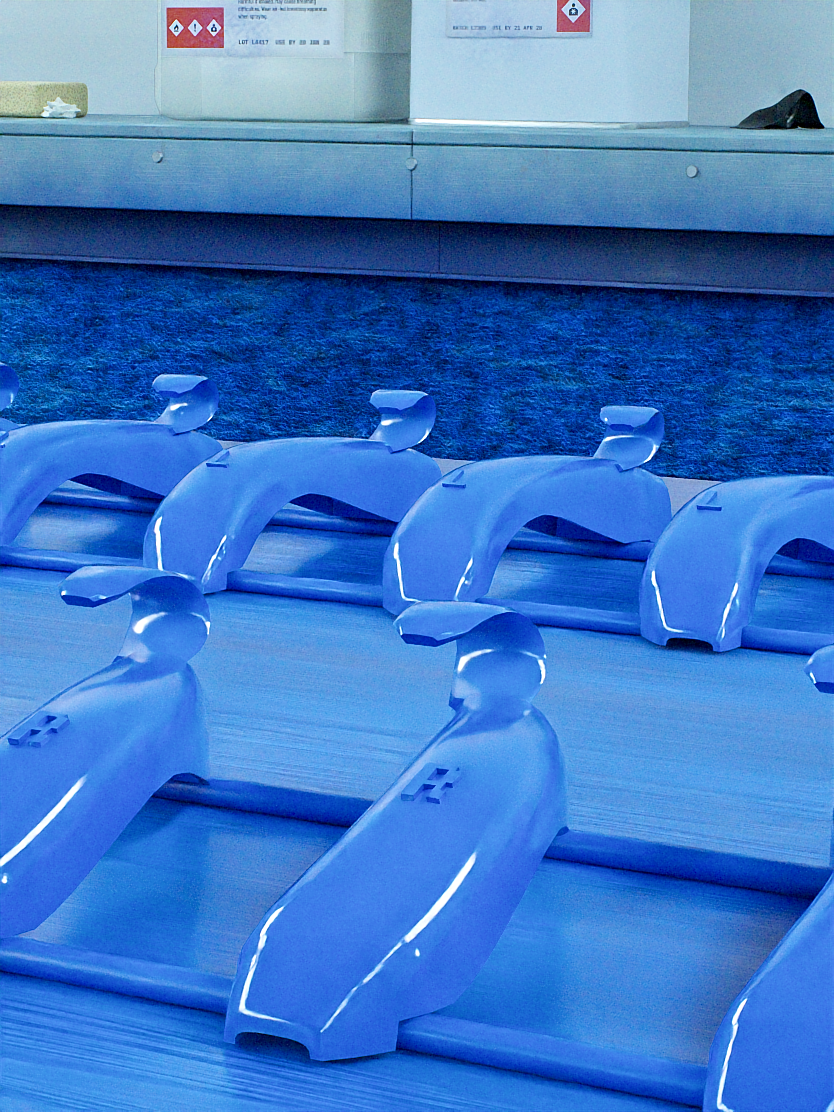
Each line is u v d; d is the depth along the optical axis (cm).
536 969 52.9
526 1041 47.2
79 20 225.8
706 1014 50.4
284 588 89.9
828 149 167.6
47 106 203.2
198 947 54.0
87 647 82.0
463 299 187.4
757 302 177.4
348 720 73.0
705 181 171.8
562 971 52.8
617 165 174.4
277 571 94.7
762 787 66.6
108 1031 49.2
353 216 184.1
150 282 199.0
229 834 62.0
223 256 195.3
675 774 67.7
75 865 53.9
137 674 59.8
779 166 169.4
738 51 199.7
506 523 90.1
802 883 57.4
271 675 78.4
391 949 48.0
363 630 84.8
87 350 202.7
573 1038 49.1
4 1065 47.5
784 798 65.6
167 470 104.9
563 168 176.2
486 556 87.5
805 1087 43.5
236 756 69.1
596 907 56.9
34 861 52.8
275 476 95.0
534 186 177.4
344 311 191.9
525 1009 50.6
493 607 60.0
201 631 65.2
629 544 97.4
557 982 52.1
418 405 101.7
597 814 64.0
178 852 60.6
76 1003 50.7
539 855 52.5
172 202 190.5
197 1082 46.8
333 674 78.6
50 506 108.3
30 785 53.9
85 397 203.5
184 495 92.8
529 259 184.1
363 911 48.6
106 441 102.3
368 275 190.5
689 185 172.4
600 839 59.7
